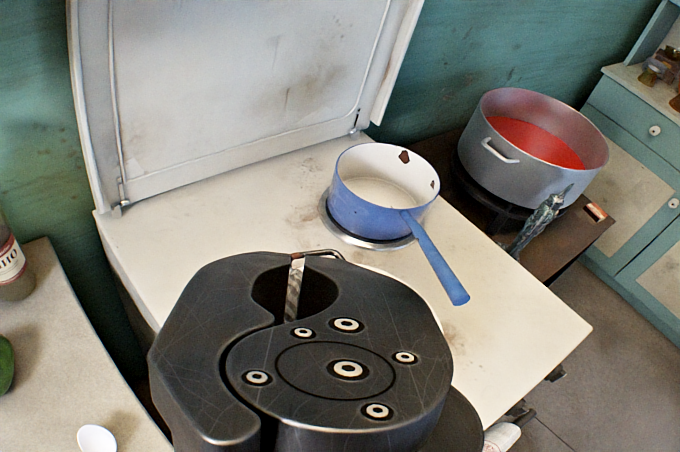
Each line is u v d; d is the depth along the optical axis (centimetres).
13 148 49.0
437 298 69.4
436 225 80.3
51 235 63.6
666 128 151.3
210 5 51.0
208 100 61.9
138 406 49.0
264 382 8.3
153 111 56.7
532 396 148.4
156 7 46.4
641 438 141.8
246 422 7.0
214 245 66.0
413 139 118.6
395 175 81.3
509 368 63.1
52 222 62.1
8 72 41.8
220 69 59.4
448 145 121.1
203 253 64.5
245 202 73.3
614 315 184.5
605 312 184.6
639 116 157.1
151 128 58.4
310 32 64.9
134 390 116.2
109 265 74.4
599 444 137.8
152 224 65.4
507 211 95.6
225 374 8.7
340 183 68.4
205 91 60.4
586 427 142.4
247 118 69.4
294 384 8.5
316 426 7.3
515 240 92.3
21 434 39.8
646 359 170.4
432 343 11.1
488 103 104.2
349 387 8.7
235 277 13.2
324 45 68.6
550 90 153.6
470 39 100.2
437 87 107.1
